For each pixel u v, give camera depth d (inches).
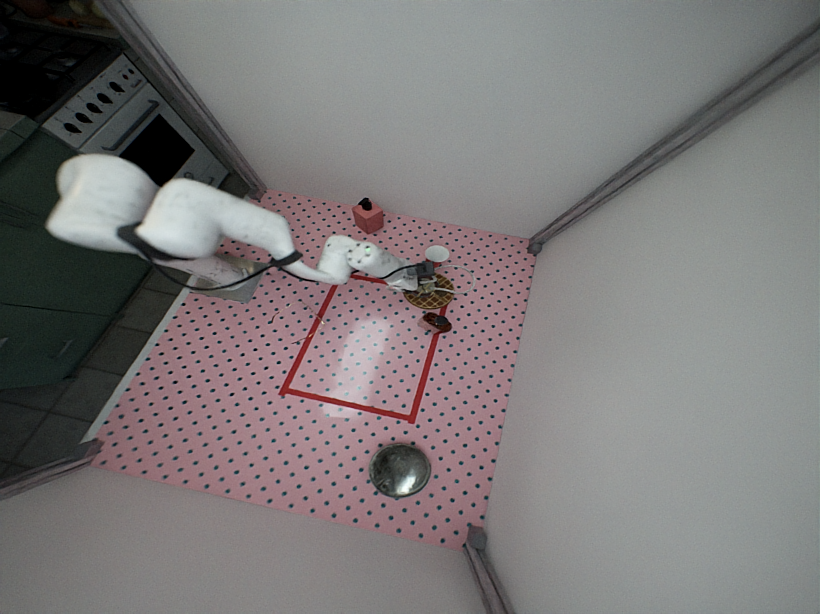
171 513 24.17
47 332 49.38
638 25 14.59
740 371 12.40
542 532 20.18
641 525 14.08
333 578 21.05
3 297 42.35
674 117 18.82
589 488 17.71
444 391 32.08
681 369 14.85
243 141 30.96
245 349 32.80
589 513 17.10
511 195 30.60
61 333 51.53
